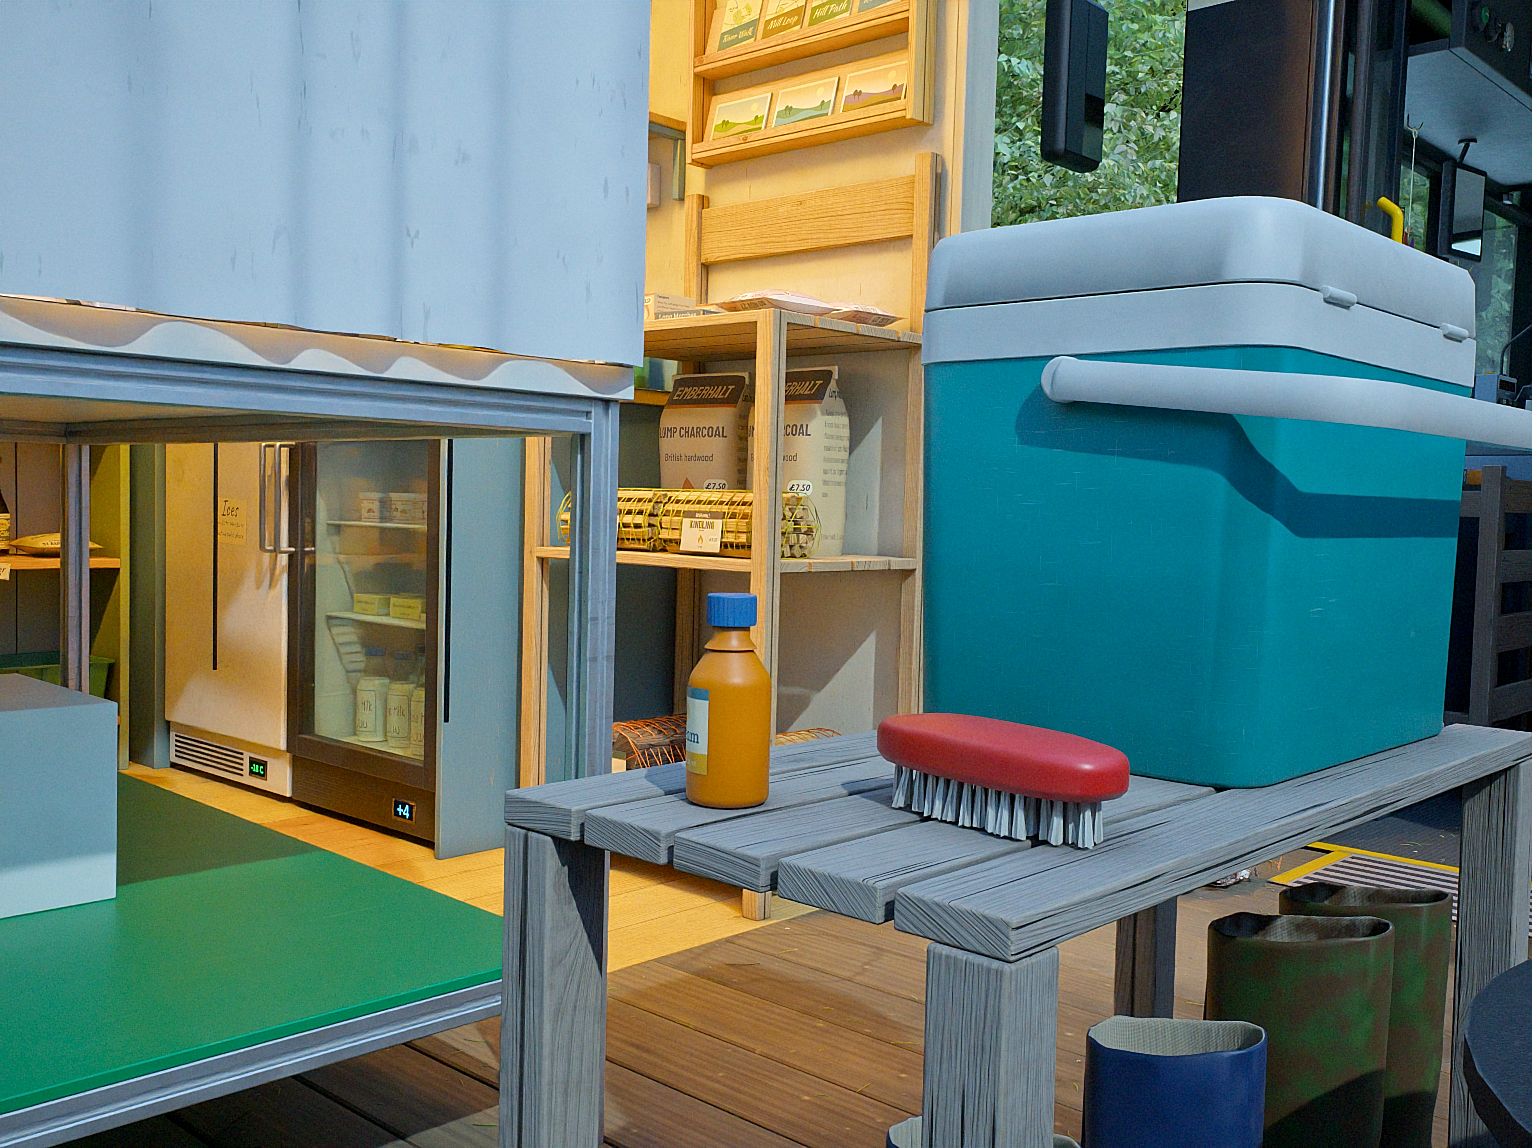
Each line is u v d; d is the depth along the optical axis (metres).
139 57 1.046
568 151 1.330
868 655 2.687
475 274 1.246
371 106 1.170
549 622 2.783
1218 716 0.823
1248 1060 0.820
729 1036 1.804
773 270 2.827
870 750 0.920
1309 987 0.927
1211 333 0.811
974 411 0.922
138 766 3.438
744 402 2.717
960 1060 0.569
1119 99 13.591
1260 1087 0.830
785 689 2.831
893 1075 1.696
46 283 1.006
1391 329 0.913
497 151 1.263
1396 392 0.763
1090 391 0.850
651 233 3.063
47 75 1.000
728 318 2.307
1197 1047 0.889
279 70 1.111
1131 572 0.852
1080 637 0.877
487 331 1.259
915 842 0.673
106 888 1.544
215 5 1.092
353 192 1.168
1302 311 0.811
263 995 1.266
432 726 2.657
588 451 1.398
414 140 1.214
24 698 1.552
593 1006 0.771
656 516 2.564
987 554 0.920
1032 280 0.890
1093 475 0.866
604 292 1.348
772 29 2.771
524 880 0.756
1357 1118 0.927
